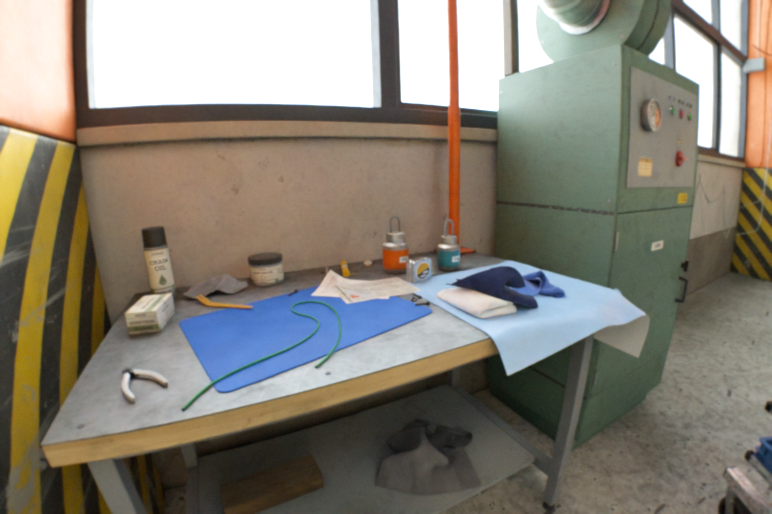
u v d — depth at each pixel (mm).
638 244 1119
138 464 941
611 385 1244
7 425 398
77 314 744
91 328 816
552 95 1154
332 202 1225
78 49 791
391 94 1227
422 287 952
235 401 475
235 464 1093
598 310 742
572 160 1127
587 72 1016
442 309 796
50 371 568
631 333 846
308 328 712
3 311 447
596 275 1102
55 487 476
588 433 1246
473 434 1217
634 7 999
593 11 1102
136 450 410
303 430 1270
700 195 2617
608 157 1007
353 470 1076
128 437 403
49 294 618
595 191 1067
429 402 1419
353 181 1243
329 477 1048
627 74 928
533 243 1338
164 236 892
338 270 1160
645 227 1122
